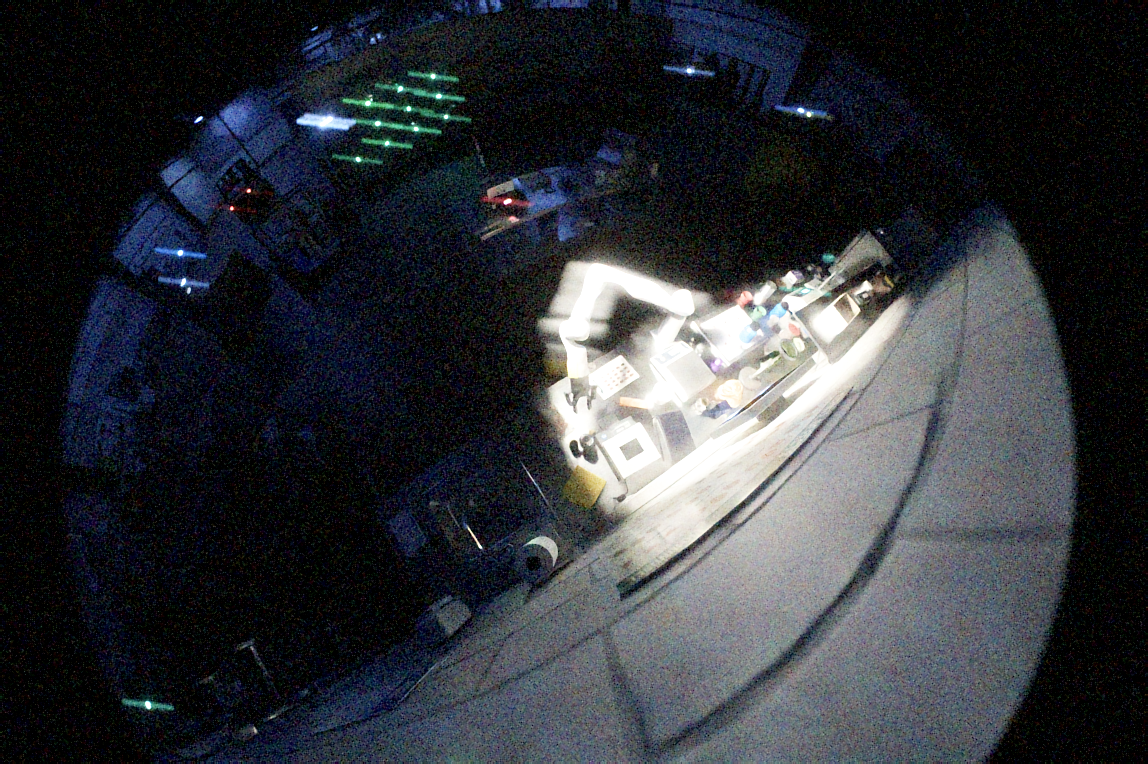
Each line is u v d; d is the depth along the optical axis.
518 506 1.475
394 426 2.331
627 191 2.755
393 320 2.504
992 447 0.057
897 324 0.463
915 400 0.180
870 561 0.115
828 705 0.067
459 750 0.184
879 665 0.061
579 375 1.019
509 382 2.357
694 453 1.111
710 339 1.388
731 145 3.169
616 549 0.645
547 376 2.357
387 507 1.316
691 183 2.816
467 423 2.315
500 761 0.152
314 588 2.129
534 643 0.388
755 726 0.085
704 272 2.516
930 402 0.151
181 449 1.044
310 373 2.463
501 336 2.425
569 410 1.363
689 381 1.304
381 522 1.306
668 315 1.215
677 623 0.223
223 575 2.136
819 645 0.101
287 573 2.149
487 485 1.493
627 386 1.375
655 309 2.441
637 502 1.089
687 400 1.361
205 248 4.085
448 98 2.130
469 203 1.828
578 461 1.329
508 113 3.101
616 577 0.444
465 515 0.998
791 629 0.125
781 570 0.183
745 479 0.452
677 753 0.098
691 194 2.762
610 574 0.482
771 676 0.108
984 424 0.069
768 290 1.396
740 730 0.089
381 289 2.586
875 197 1.395
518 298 2.485
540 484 1.318
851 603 0.105
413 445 2.301
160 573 1.231
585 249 2.572
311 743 0.292
